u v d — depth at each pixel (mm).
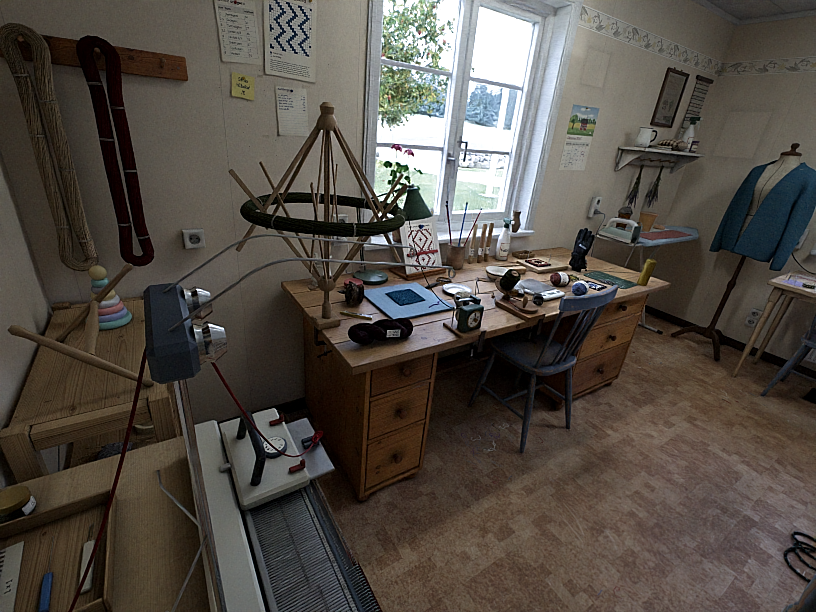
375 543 1441
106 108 1158
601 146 2594
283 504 711
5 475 817
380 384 1355
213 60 1307
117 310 1209
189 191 1417
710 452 2042
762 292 3007
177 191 1397
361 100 1623
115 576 626
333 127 1108
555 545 1494
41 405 878
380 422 1433
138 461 833
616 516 1635
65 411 868
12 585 595
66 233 1217
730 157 3047
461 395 2307
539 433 2063
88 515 709
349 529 1482
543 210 2529
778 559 1520
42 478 776
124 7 1146
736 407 2436
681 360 2936
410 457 1620
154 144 1309
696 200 3280
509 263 2274
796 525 1671
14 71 1029
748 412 2398
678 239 2785
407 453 1598
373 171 1767
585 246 2171
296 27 1397
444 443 1937
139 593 608
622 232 2572
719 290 3239
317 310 1488
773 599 1378
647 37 2420
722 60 2979
